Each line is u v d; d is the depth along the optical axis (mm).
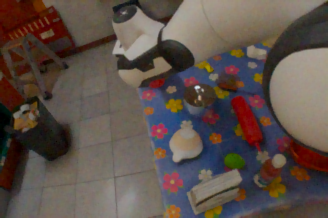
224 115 582
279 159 298
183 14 231
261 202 361
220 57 772
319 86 68
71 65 2756
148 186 1197
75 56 2914
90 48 2926
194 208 423
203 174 483
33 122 1375
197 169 500
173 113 670
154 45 297
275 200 349
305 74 74
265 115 513
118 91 1981
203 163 505
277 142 439
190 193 439
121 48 583
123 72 427
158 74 334
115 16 453
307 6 107
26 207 1384
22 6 2393
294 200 333
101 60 2545
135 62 361
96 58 2632
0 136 1638
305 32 74
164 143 602
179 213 436
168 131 627
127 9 442
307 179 347
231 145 504
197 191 371
